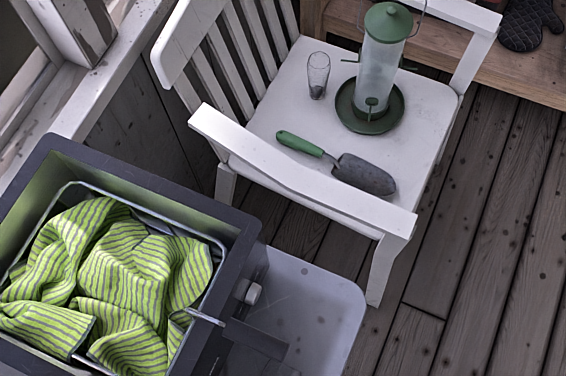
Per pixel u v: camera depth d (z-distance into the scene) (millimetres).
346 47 1869
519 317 1504
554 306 1512
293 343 777
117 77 924
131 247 710
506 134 1721
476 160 1690
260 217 1642
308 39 1360
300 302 799
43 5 778
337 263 1579
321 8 1588
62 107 886
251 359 771
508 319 1503
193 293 675
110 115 979
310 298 801
